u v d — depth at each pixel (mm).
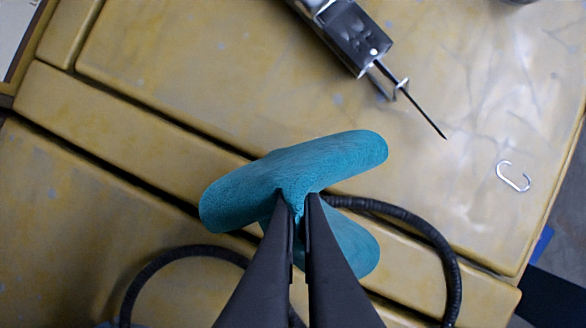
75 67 417
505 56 400
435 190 402
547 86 398
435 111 402
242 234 443
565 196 1302
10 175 418
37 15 404
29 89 418
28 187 417
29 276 416
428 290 403
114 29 413
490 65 401
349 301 118
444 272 403
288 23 408
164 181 412
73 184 415
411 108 403
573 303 628
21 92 418
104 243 414
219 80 409
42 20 414
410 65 403
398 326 403
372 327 110
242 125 408
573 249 1298
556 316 650
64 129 416
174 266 411
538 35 399
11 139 418
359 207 395
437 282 403
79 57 416
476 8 402
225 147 434
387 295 405
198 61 410
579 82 397
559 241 1301
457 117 402
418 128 403
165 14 412
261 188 164
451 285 396
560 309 651
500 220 399
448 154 402
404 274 404
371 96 404
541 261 1302
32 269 416
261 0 409
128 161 414
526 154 399
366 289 453
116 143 414
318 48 406
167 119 436
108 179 415
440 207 401
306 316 407
